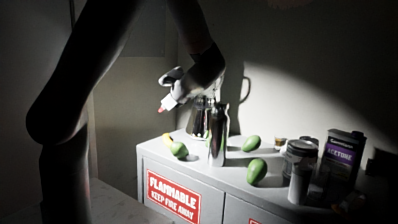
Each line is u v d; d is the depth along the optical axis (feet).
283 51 3.489
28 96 2.744
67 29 2.945
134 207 2.177
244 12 3.727
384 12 2.756
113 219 2.014
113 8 1.359
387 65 2.825
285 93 3.580
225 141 2.909
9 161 2.715
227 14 3.900
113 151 3.859
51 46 2.837
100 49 1.410
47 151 1.655
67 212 1.666
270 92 3.712
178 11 1.673
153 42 3.708
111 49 1.452
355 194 2.095
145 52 3.617
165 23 3.835
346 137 2.648
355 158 2.612
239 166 3.015
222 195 2.699
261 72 3.739
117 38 1.441
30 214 2.013
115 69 3.597
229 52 4.001
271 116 3.772
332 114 3.260
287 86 3.545
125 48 3.317
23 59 2.636
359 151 2.588
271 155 3.393
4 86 2.545
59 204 1.633
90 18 1.357
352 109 3.113
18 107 2.685
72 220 1.699
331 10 3.054
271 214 2.377
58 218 1.650
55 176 1.576
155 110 4.460
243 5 3.717
